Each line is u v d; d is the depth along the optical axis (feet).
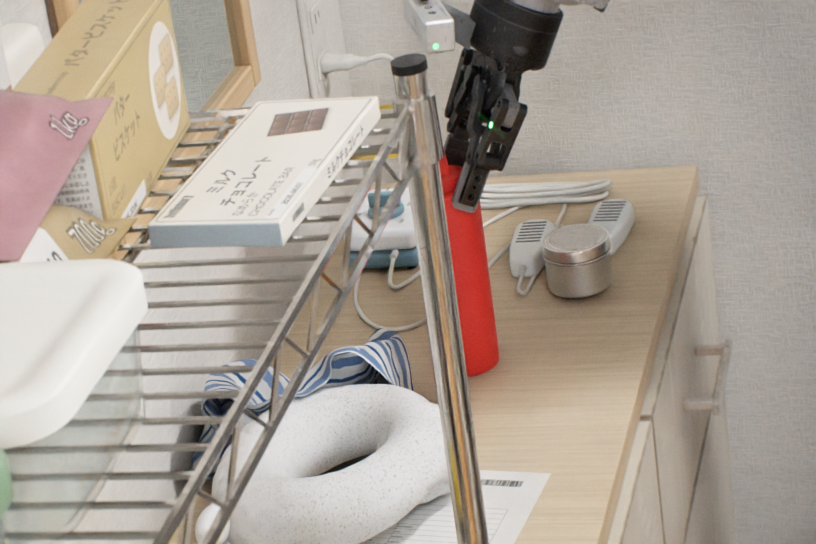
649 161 7.618
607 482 5.737
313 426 5.885
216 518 2.968
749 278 7.688
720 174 7.564
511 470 5.880
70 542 5.390
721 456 7.623
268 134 3.848
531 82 7.624
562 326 6.582
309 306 7.029
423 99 3.985
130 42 3.750
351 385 5.937
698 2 7.343
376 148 3.828
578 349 6.431
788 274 7.641
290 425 5.877
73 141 3.352
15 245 3.117
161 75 3.920
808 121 7.401
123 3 3.938
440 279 4.117
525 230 7.063
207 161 3.784
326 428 5.885
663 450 6.371
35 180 3.256
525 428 6.070
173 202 3.643
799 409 7.835
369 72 7.780
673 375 6.602
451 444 4.252
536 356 6.440
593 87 7.567
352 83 7.815
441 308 4.139
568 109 7.625
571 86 7.588
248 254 6.717
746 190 7.561
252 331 6.732
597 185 7.343
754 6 7.295
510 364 6.424
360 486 5.473
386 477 5.488
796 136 7.434
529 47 6.018
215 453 2.943
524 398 6.225
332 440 5.890
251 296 6.732
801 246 7.586
